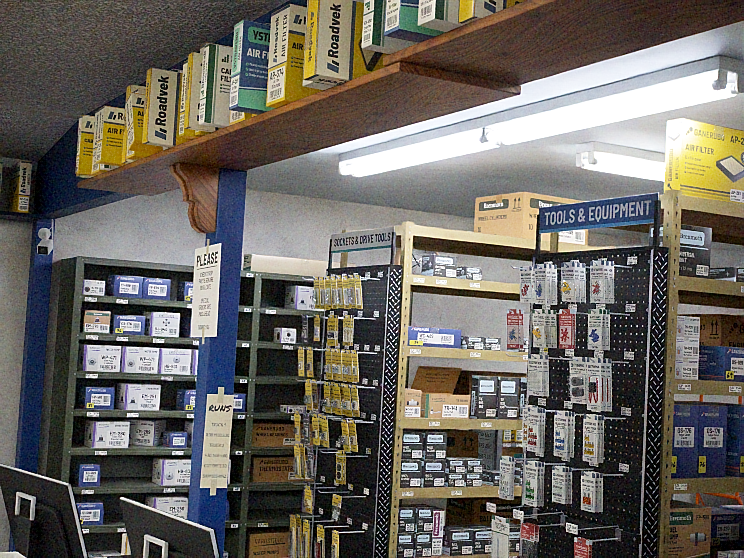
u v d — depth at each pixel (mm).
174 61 3793
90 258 5318
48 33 3523
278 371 6178
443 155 4783
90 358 5329
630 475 3510
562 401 3823
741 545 4241
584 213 3822
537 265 3743
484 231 5657
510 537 5237
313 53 2234
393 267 4922
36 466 5434
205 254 3434
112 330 5408
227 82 2818
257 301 5736
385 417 4884
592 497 3444
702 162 3636
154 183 3834
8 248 5480
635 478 3489
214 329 3322
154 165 3421
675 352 3535
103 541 5674
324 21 2233
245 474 5680
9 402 5465
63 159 5091
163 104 3145
